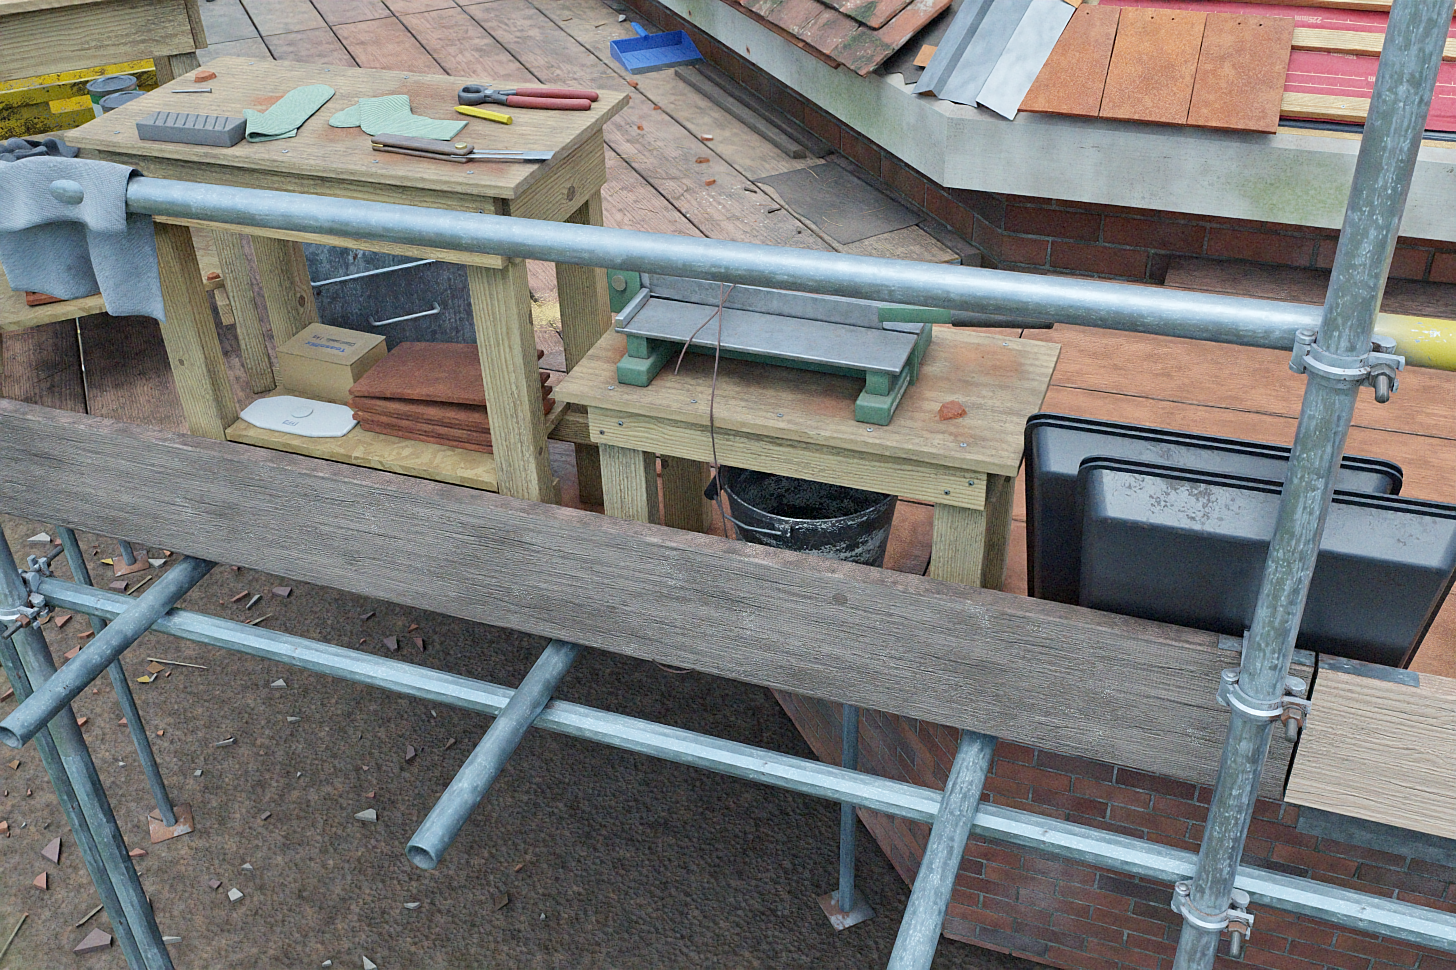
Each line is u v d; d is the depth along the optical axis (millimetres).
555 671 2149
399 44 4677
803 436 1852
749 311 1971
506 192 1799
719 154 3762
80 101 3940
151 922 2888
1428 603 1576
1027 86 2885
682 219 3413
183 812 5244
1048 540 1849
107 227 1887
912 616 1867
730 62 4473
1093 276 3254
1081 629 1781
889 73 3135
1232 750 1652
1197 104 2747
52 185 1910
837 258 1566
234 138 1947
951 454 1787
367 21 4915
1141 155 2834
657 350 1977
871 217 3379
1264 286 3001
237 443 2206
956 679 1899
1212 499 1595
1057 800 4165
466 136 1946
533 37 4686
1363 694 1686
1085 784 4094
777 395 1923
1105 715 1842
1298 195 2767
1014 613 1805
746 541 2079
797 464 1899
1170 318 1449
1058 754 4071
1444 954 3960
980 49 2960
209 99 2117
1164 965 4378
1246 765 1650
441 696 2204
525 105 2025
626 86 4241
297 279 2406
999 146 2928
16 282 2112
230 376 2850
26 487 2404
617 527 1984
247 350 2734
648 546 1967
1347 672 1684
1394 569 1537
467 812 1933
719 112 4024
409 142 1886
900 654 1910
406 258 2859
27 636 2444
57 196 1916
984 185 2985
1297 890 1816
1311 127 2727
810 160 3697
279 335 2477
